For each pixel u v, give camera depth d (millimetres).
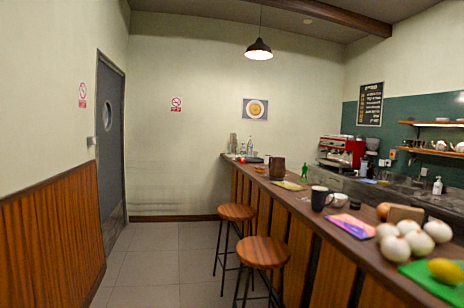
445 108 2021
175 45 2844
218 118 3153
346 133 3545
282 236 1631
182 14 2783
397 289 532
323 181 3229
